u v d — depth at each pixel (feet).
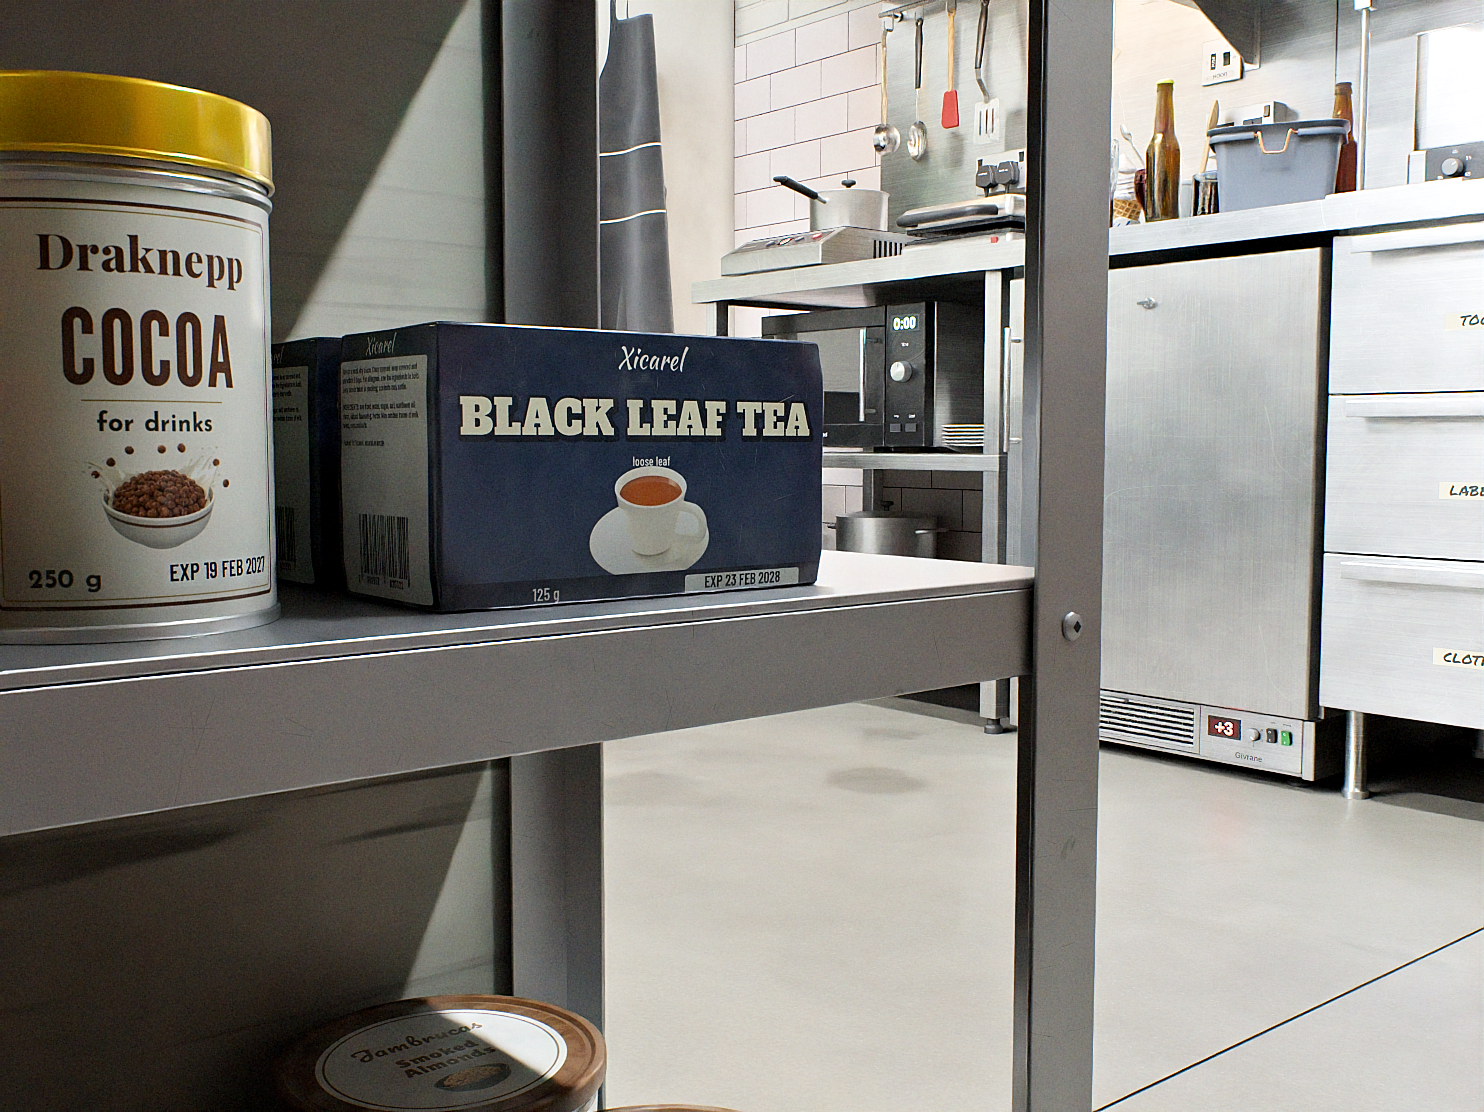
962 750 8.604
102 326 1.098
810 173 12.751
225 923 2.264
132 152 1.094
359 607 1.353
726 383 1.468
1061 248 1.640
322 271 2.301
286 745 1.110
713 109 13.328
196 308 1.140
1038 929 1.686
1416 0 8.703
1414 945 5.281
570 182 2.510
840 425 10.516
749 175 13.363
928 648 1.559
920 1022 4.581
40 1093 2.105
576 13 2.472
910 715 9.700
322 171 2.291
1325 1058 4.315
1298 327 7.375
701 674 1.363
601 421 1.378
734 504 1.484
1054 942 1.707
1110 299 8.219
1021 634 1.656
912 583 1.582
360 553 1.402
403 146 2.376
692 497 1.450
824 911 5.661
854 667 1.490
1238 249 8.253
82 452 1.099
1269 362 7.504
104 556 1.109
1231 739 7.850
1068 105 1.633
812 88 12.680
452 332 1.282
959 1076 4.192
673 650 1.341
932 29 11.587
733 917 5.589
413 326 1.300
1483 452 6.732
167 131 1.110
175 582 1.138
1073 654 1.697
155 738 1.047
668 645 1.337
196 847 2.228
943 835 6.751
